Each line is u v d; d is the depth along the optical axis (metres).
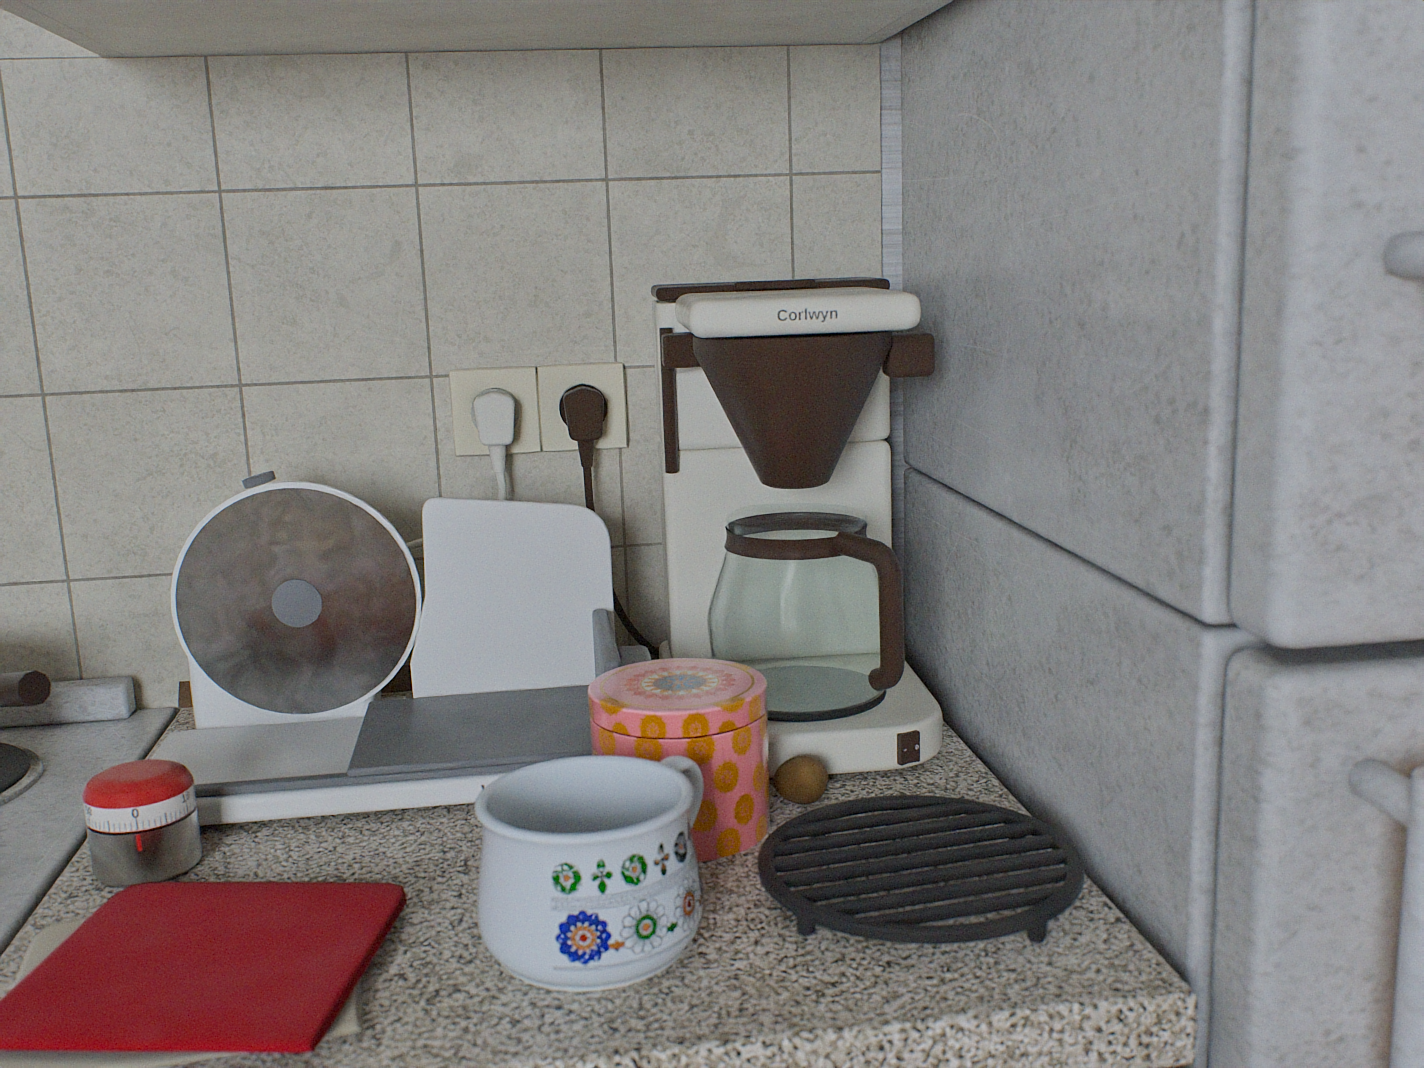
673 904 0.694
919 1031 0.651
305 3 0.866
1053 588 0.857
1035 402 0.867
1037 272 0.850
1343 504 0.592
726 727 0.819
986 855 0.794
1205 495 0.657
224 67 1.071
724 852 0.834
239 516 1.006
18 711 1.116
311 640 1.031
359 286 1.117
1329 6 0.549
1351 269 0.571
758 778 0.847
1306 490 0.589
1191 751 0.688
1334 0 0.548
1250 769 0.631
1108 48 0.731
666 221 1.139
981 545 0.988
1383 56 0.555
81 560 1.132
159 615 1.149
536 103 1.107
